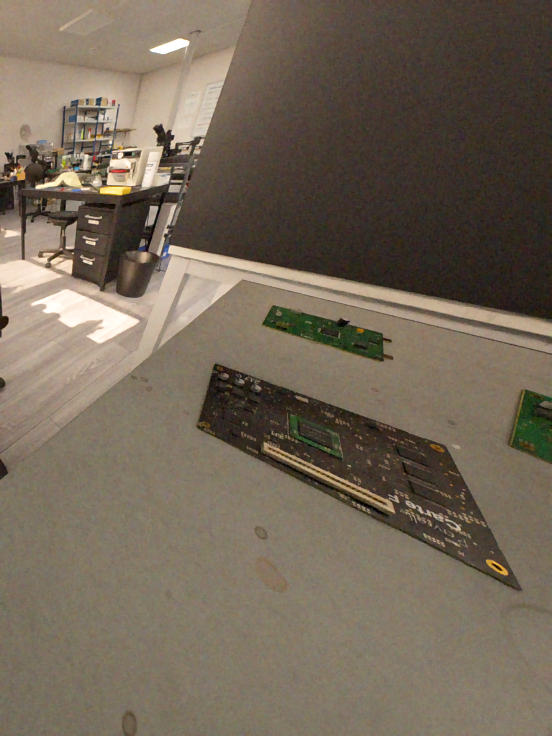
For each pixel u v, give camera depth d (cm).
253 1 41.6
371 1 33.6
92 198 172.8
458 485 15.8
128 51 479.8
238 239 54.4
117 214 162.0
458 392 21.3
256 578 13.3
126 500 16.8
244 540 14.6
